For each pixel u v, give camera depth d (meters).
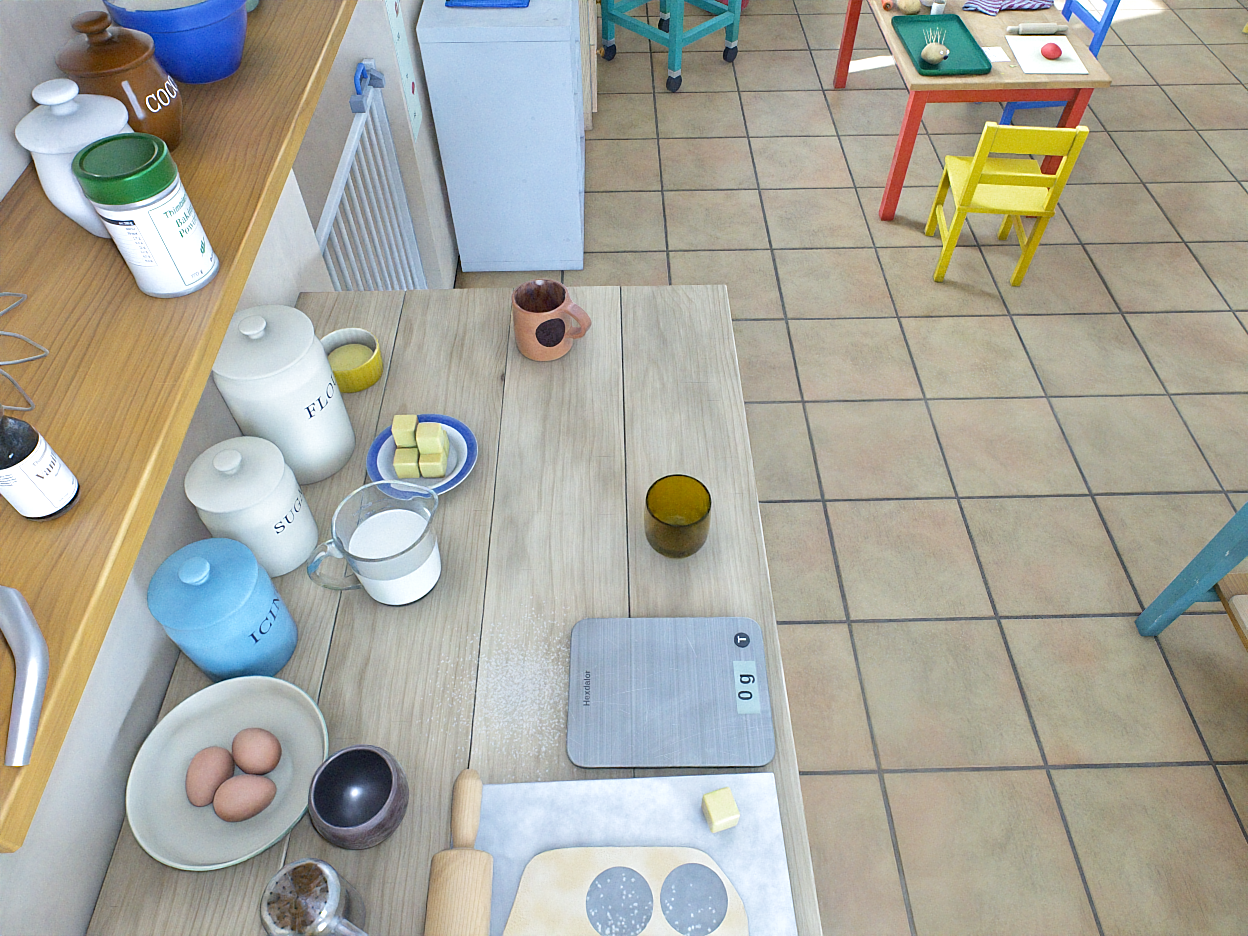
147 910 0.801
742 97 3.457
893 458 2.275
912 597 2.010
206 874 0.820
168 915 0.798
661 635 0.957
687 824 0.830
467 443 1.134
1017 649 1.926
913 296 2.686
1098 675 1.886
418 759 0.889
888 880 1.626
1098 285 2.716
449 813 0.855
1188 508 2.169
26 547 0.494
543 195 2.556
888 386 2.441
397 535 0.984
